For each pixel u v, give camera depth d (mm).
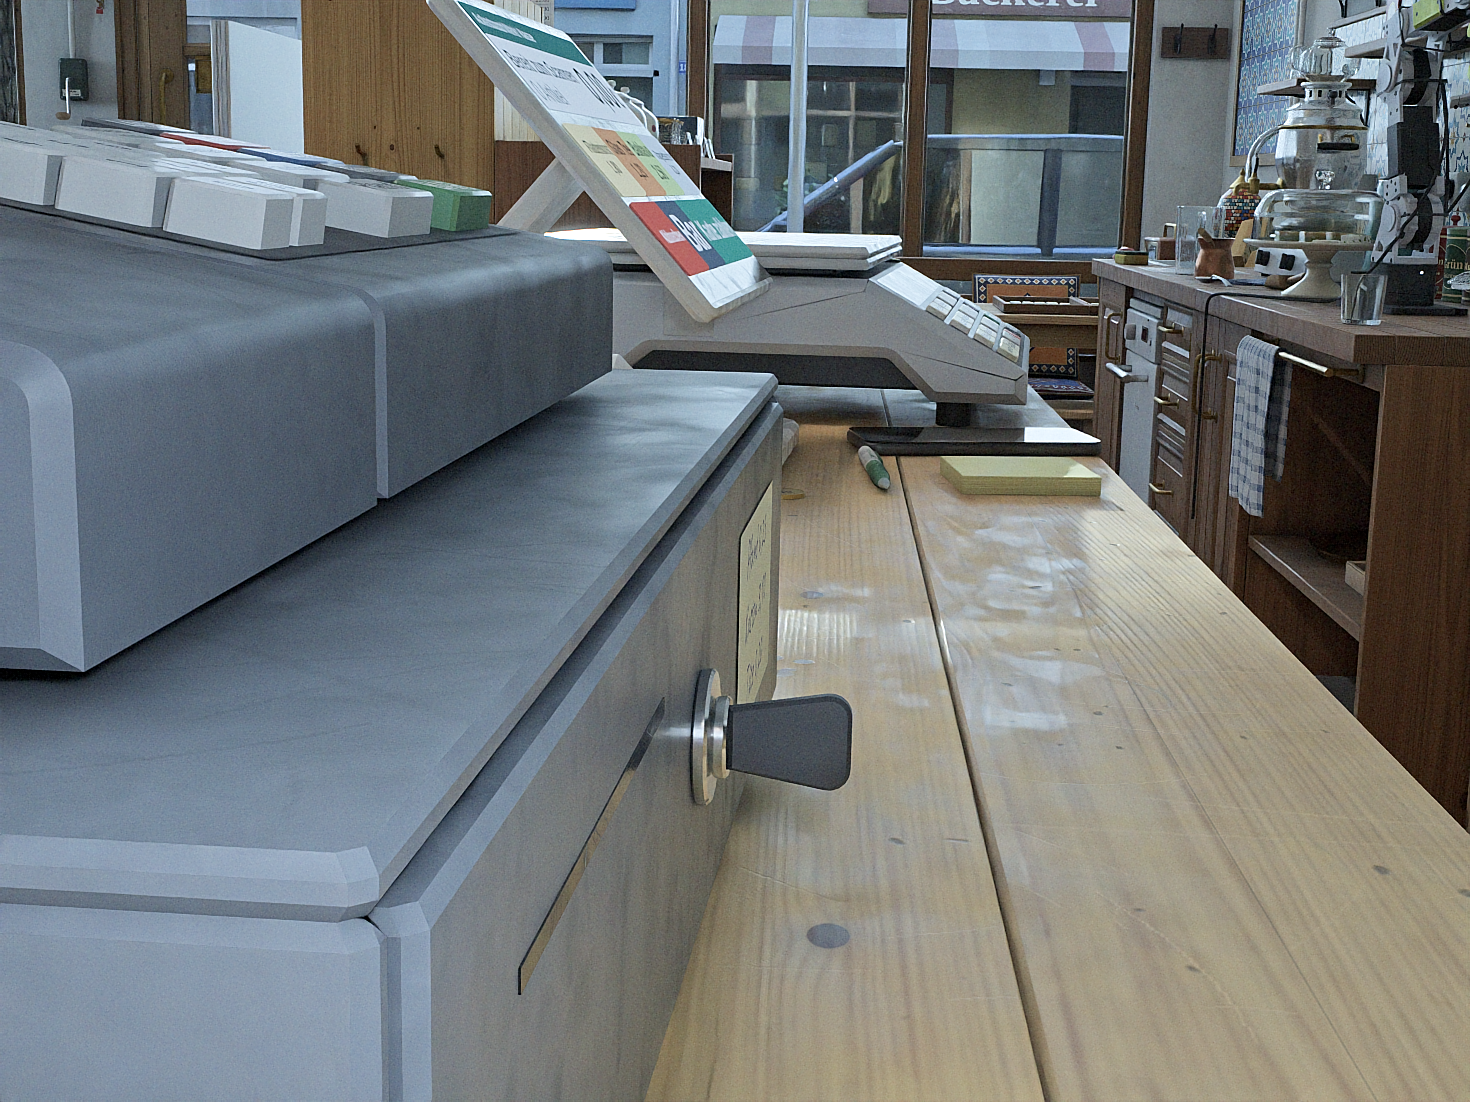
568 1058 235
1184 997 395
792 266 1307
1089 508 999
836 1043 371
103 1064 159
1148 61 6492
